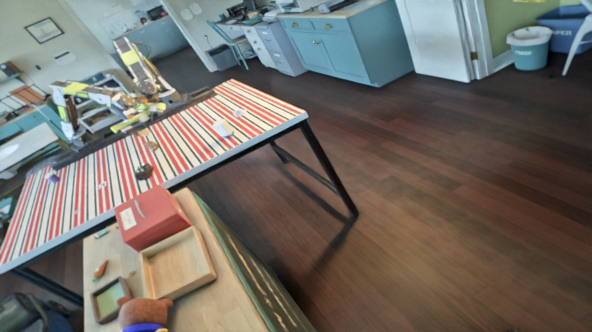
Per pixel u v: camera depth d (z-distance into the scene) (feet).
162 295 2.672
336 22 9.176
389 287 4.767
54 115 14.815
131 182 4.513
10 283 7.862
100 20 25.442
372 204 6.213
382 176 6.759
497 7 7.793
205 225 3.419
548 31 7.617
